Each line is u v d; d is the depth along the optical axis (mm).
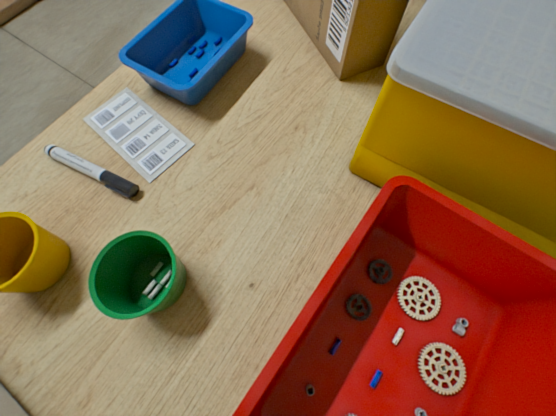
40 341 285
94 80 1576
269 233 325
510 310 276
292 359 271
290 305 294
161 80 351
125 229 329
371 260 307
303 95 402
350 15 331
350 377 265
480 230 233
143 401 264
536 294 246
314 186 347
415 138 252
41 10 1816
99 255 259
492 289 278
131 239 272
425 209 255
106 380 271
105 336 286
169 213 336
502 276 256
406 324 282
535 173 214
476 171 243
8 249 305
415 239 296
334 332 280
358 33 348
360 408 256
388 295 293
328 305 290
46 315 295
